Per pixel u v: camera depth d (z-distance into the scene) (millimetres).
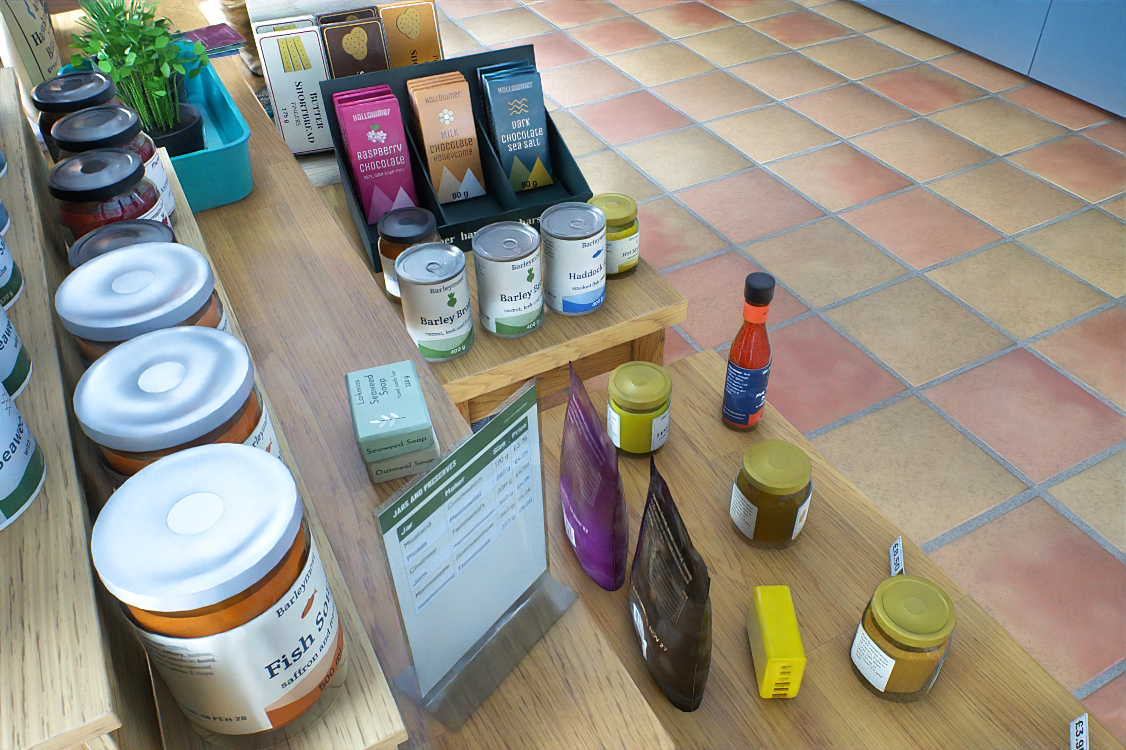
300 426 749
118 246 590
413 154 1231
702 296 2093
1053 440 1717
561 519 898
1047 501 1607
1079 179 2450
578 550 836
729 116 2799
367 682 456
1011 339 1950
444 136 1221
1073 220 2296
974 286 2095
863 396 1823
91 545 366
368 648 471
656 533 704
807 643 786
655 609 707
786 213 2358
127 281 507
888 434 1740
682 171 2540
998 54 3001
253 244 962
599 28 3380
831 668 767
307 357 817
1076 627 1412
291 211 1012
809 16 3417
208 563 358
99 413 425
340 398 774
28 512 409
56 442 443
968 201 2380
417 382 708
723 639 791
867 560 851
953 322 1996
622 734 541
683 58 3146
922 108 2802
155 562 359
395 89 1219
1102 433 1728
